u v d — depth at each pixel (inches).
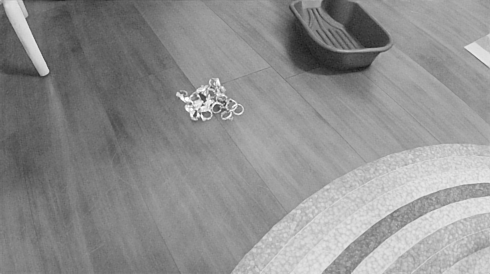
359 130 25.65
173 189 21.32
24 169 21.39
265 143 24.28
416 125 26.42
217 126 25.12
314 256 18.68
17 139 23.12
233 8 37.23
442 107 28.21
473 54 35.08
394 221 20.31
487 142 25.63
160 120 25.22
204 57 30.69
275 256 18.67
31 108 25.37
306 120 26.03
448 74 31.83
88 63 29.52
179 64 29.84
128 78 28.28
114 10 36.25
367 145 24.67
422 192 21.88
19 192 20.13
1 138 23.06
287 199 21.30
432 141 25.32
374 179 22.54
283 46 32.58
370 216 20.53
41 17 35.39
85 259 17.70
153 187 21.32
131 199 20.62
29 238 18.08
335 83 29.27
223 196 21.21
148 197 20.81
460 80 31.35
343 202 21.18
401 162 23.58
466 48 35.81
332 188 21.86
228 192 21.42
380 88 29.27
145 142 23.73
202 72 29.22
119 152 23.00
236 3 38.10
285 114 26.34
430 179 22.65
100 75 28.42
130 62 29.78
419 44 35.21
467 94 29.88
